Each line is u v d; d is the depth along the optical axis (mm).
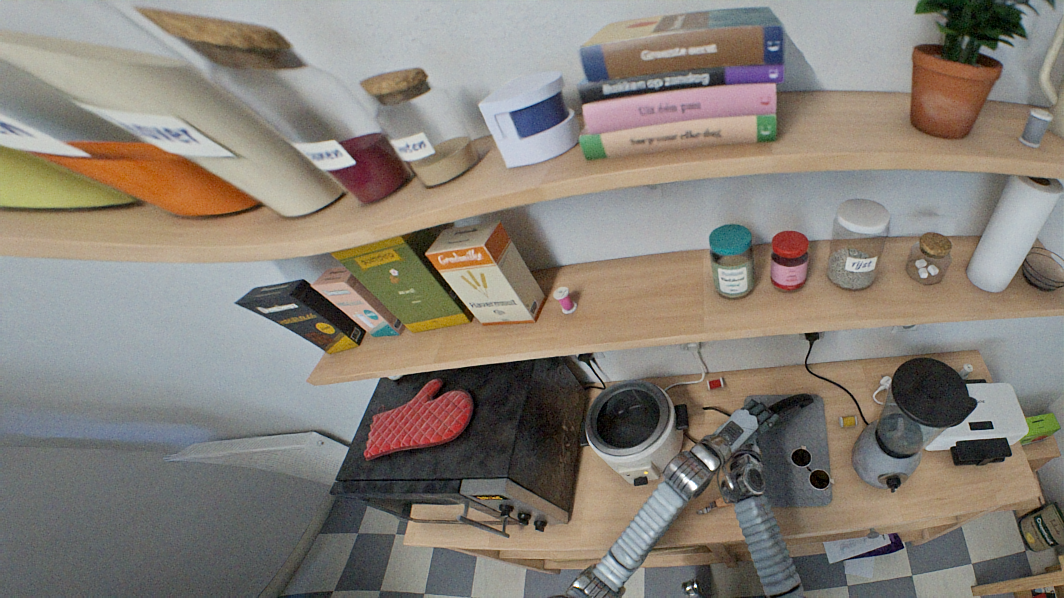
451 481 673
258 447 1176
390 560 1633
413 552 1663
